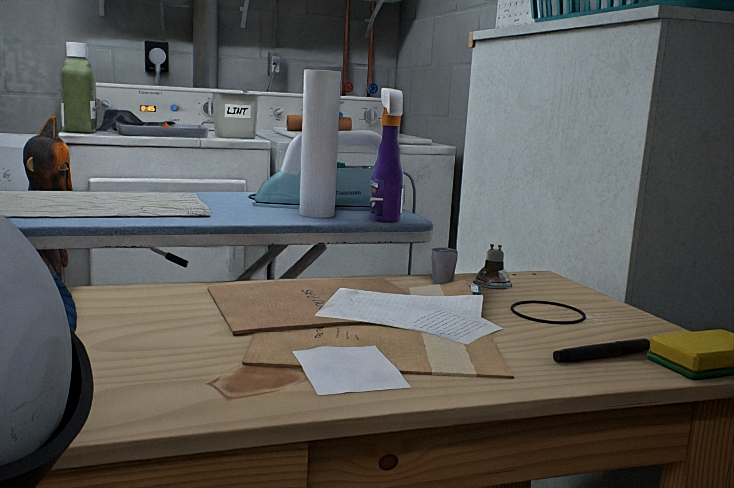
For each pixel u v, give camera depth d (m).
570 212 1.301
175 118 2.974
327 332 0.887
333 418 0.665
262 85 3.244
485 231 1.597
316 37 3.278
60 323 0.205
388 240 1.235
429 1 3.060
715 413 0.853
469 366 0.803
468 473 0.760
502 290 1.147
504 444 0.767
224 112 2.544
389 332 0.903
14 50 2.911
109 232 1.087
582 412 0.791
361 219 1.260
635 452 0.827
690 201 1.169
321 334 0.880
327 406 0.690
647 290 1.179
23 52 2.922
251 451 0.654
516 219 1.474
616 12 1.166
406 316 0.955
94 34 2.989
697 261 1.199
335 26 3.295
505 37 1.506
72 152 2.350
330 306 0.982
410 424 0.690
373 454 0.718
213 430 0.631
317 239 1.194
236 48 3.177
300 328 0.901
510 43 1.487
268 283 1.090
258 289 1.056
